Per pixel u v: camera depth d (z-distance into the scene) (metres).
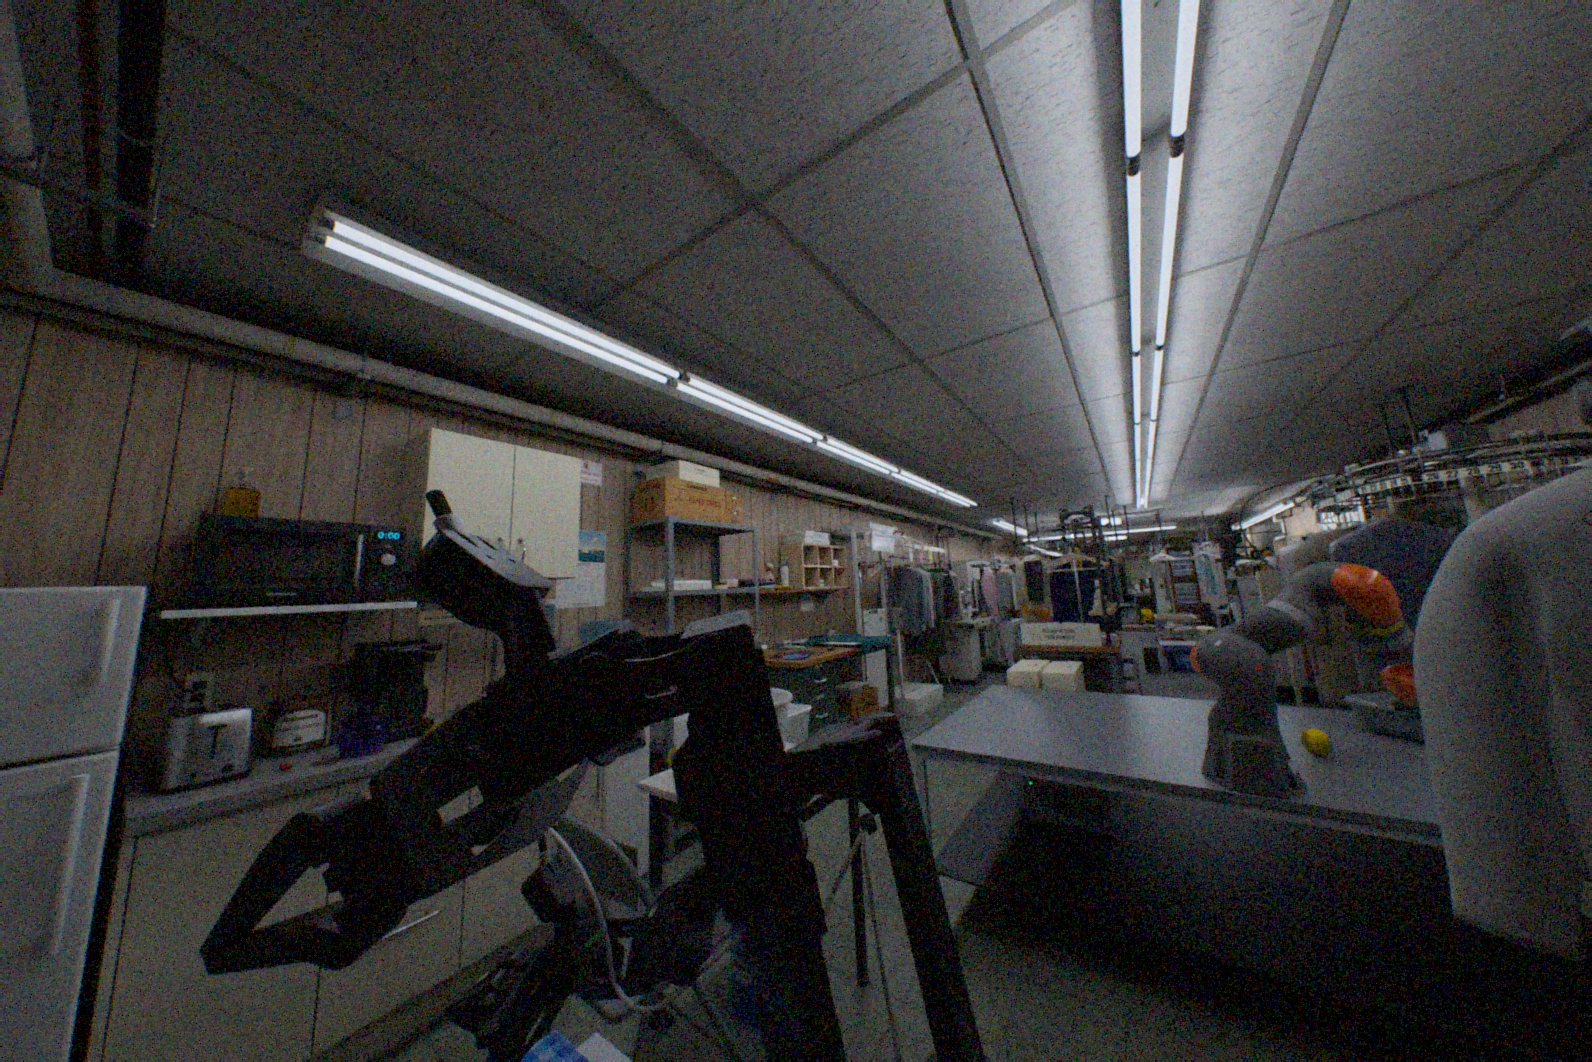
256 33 0.906
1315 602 1.499
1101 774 1.588
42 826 0.990
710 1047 1.441
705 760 0.191
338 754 1.524
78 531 1.424
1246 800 1.383
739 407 2.715
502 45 0.944
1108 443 3.938
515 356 2.130
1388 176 1.356
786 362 2.299
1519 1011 1.202
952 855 2.004
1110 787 1.579
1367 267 1.763
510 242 1.462
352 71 0.976
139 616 1.119
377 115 1.066
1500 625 0.737
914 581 5.236
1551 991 1.254
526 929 1.763
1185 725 2.040
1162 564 10.589
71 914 1.004
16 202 1.021
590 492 2.798
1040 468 4.712
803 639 4.343
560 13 0.894
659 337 2.025
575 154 1.180
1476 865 0.725
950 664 6.649
